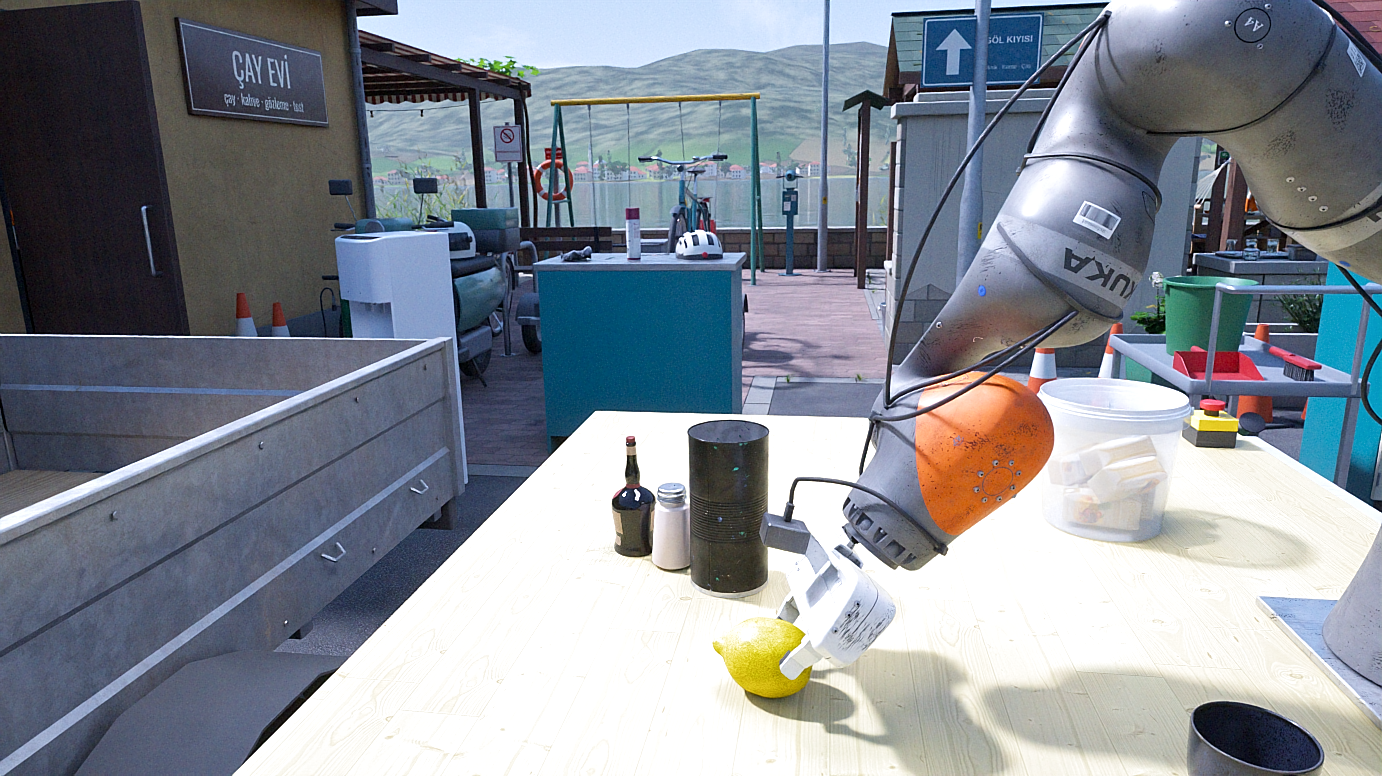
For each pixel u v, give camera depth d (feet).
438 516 6.998
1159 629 3.170
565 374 13.065
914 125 17.967
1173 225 17.614
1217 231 28.691
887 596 2.571
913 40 30.133
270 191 19.766
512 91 36.900
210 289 17.895
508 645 3.148
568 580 3.651
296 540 4.986
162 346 7.209
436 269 11.255
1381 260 2.419
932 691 2.818
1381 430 10.000
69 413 7.483
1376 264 2.438
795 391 17.008
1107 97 2.474
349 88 22.943
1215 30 2.112
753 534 3.437
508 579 3.671
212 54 17.676
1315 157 2.265
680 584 3.596
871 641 2.469
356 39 22.662
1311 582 3.505
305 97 20.850
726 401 12.756
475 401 16.716
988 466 2.518
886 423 2.755
